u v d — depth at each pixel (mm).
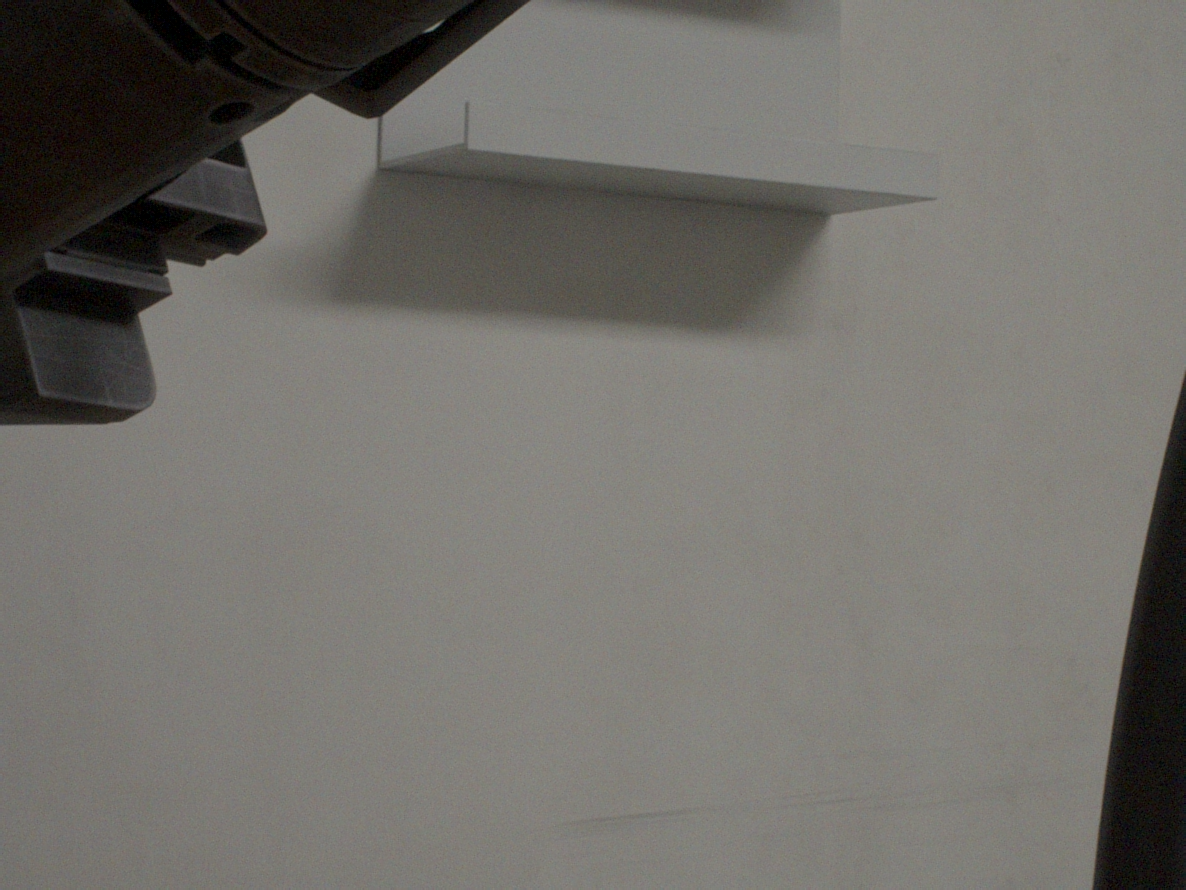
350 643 1369
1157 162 1617
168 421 1326
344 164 1372
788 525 1492
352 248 1373
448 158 1331
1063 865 1576
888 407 1524
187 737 1328
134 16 352
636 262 1450
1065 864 1576
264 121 377
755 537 1482
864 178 1407
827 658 1502
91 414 451
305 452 1359
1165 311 1618
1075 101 1589
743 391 1480
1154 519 180
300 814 1355
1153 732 180
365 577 1373
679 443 1460
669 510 1457
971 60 1555
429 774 1388
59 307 449
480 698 1402
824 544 1502
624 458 1444
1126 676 181
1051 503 1576
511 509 1413
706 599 1467
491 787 1404
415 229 1390
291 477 1356
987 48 1560
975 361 1552
